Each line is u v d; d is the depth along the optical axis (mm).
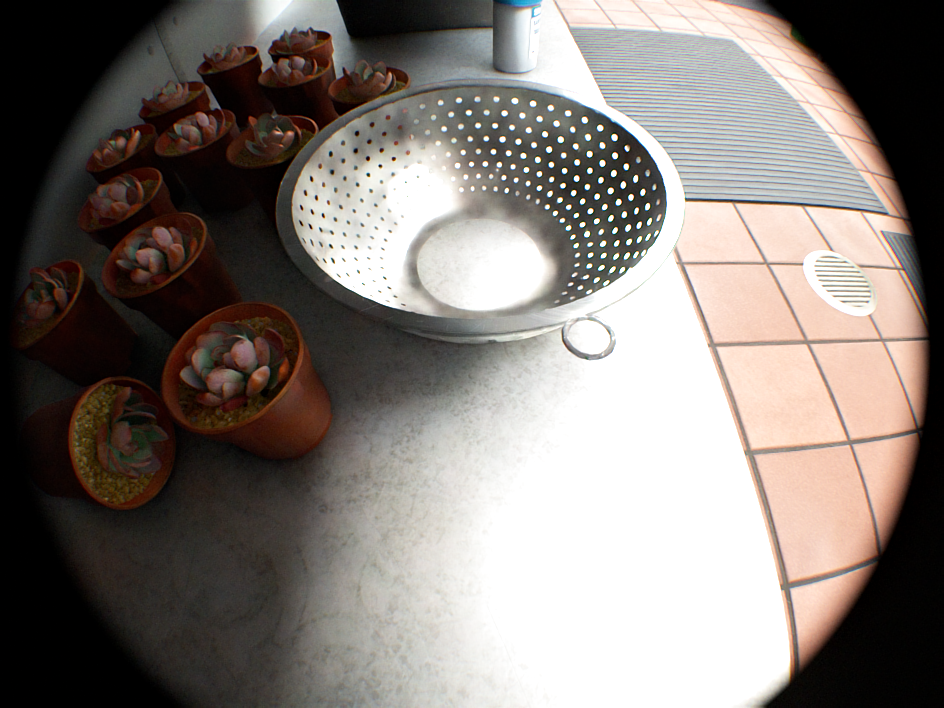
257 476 277
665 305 343
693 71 1003
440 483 271
